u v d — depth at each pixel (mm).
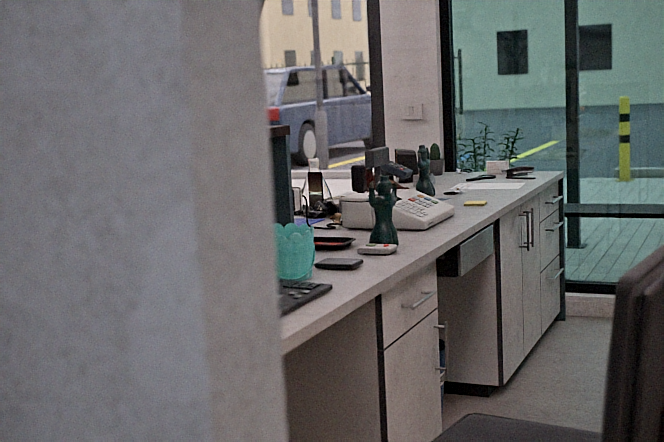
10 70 828
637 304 1485
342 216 3046
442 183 4200
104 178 804
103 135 797
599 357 3940
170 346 803
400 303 2446
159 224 787
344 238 2787
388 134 4888
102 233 814
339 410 2419
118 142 791
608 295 4587
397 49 4792
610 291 4603
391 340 2388
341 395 2409
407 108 4790
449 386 3586
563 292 4509
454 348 3552
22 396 886
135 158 787
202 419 802
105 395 843
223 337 814
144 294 806
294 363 2453
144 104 774
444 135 4829
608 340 4176
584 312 4597
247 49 844
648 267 1553
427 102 4771
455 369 3564
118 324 823
